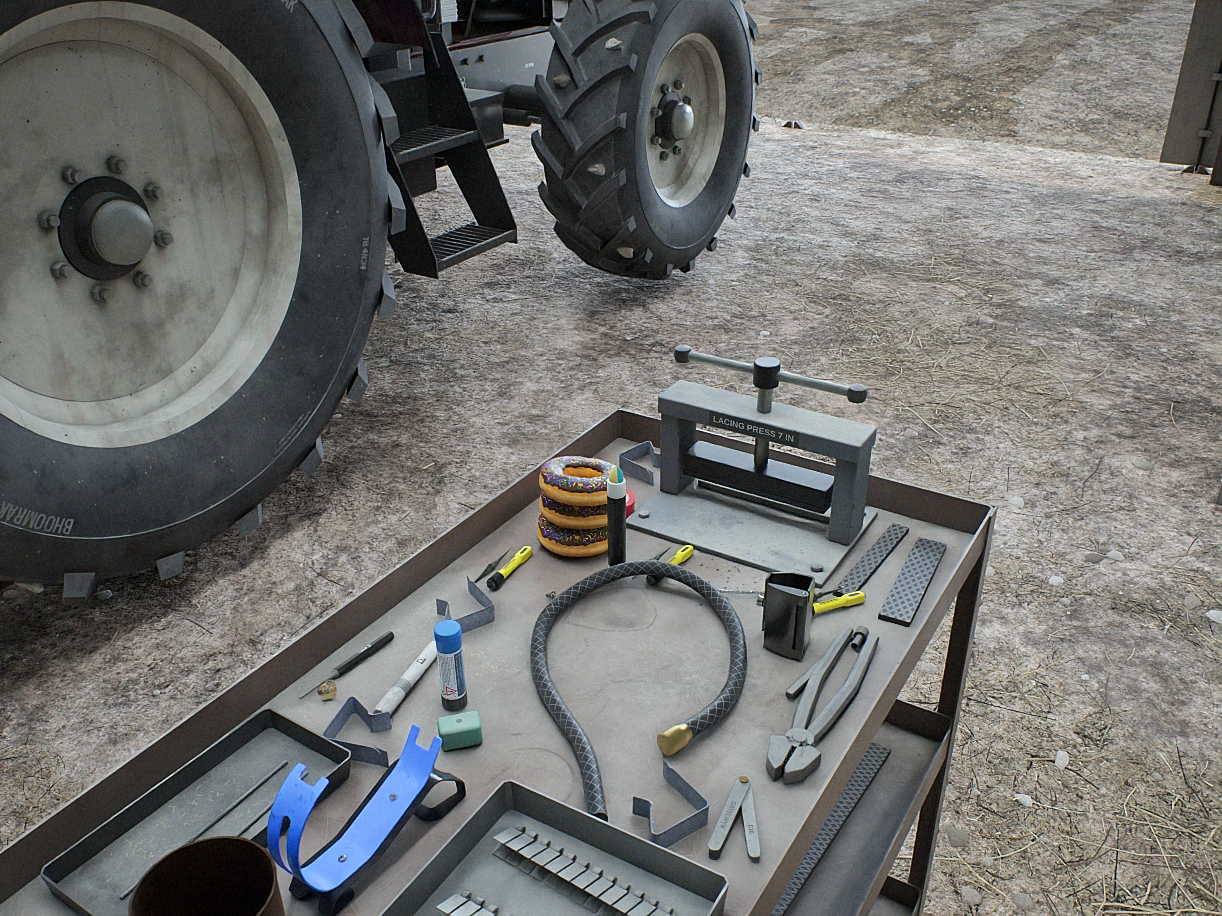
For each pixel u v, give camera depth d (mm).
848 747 984
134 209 2313
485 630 1213
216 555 2827
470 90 3866
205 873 828
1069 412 3520
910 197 5780
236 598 2660
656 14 3833
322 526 2947
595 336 4115
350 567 2774
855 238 5159
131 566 2465
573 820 942
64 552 2282
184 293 2565
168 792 988
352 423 3489
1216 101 6011
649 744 1054
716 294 4505
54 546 2256
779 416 1337
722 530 1376
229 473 2607
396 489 3118
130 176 2377
